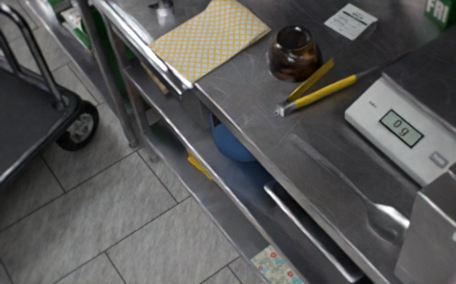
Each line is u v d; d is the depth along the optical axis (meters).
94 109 2.290
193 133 1.704
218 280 1.971
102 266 2.034
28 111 2.086
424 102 1.090
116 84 2.056
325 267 1.431
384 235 1.023
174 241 2.069
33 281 2.020
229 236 1.873
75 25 2.385
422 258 0.854
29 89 2.149
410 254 0.878
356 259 1.031
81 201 2.197
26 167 1.974
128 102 2.225
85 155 2.322
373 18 1.347
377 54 1.281
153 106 1.787
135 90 1.967
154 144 2.111
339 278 1.412
